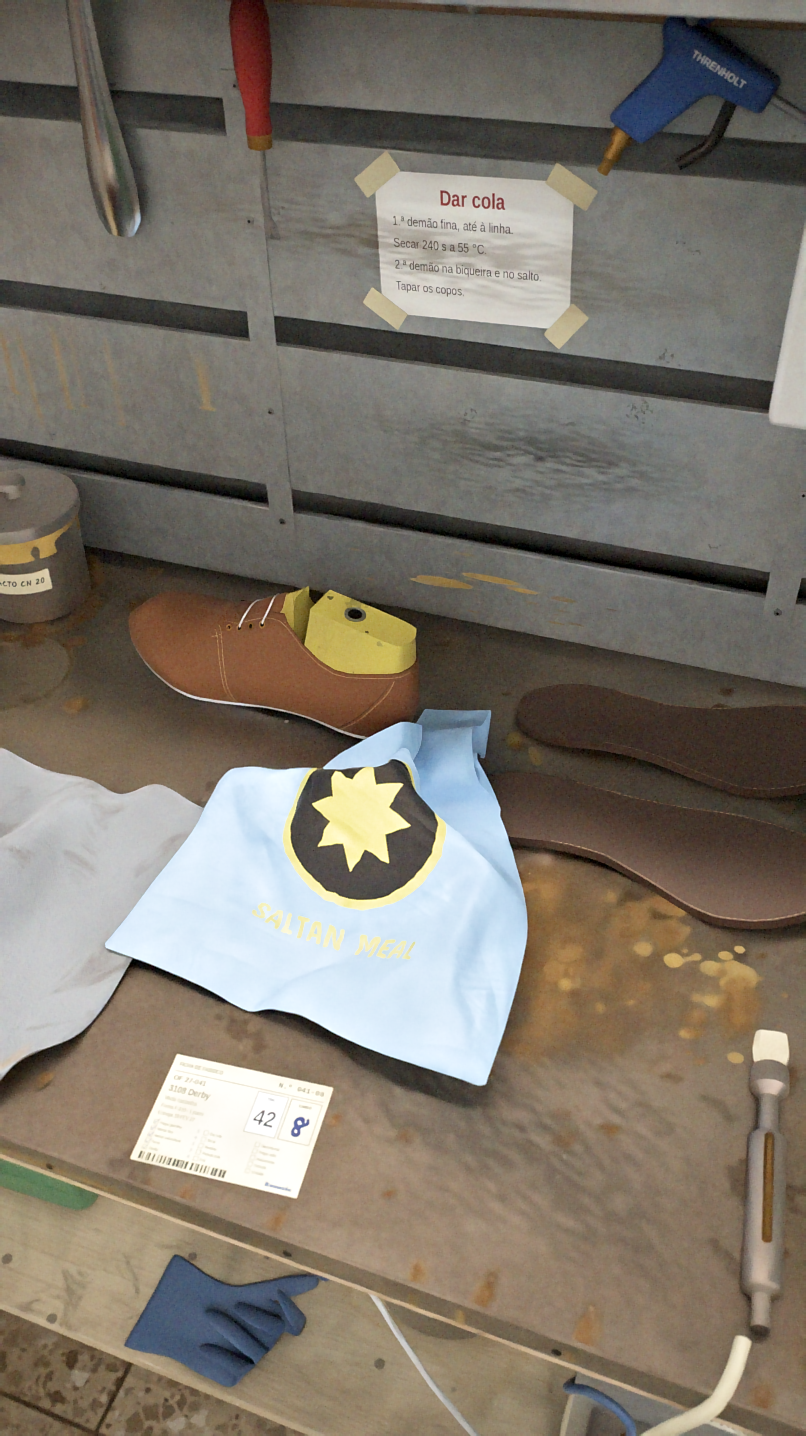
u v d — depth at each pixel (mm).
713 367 879
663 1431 640
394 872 824
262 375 1018
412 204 880
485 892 807
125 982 825
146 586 1178
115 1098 759
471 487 1017
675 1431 633
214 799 910
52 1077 771
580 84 790
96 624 1134
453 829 826
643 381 1044
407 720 995
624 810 921
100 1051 785
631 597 1031
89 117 904
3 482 1083
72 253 1009
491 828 904
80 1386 1429
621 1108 745
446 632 1111
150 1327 1273
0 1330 1479
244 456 1081
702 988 810
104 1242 1344
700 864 885
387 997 775
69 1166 732
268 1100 754
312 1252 685
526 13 764
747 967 821
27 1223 1363
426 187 868
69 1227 1358
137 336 1039
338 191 894
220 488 1286
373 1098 754
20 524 1070
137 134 921
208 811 904
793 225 799
